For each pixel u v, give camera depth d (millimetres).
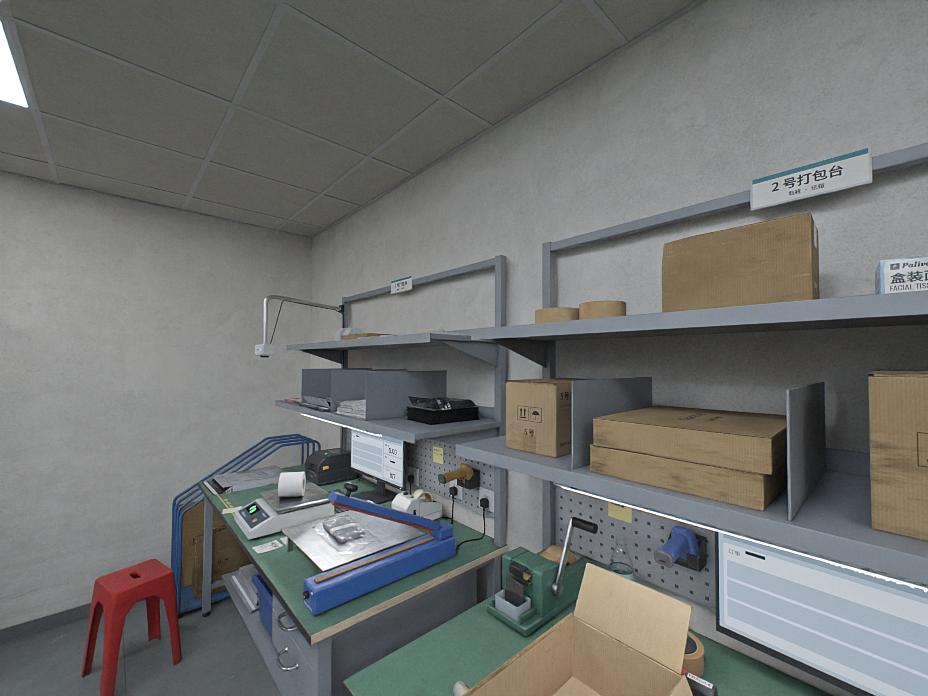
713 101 1097
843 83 902
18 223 2193
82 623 2297
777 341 980
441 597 1461
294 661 1297
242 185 2311
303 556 1489
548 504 1402
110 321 2442
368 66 1375
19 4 1141
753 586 885
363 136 1801
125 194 2446
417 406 1613
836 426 898
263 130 1758
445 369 1947
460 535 1677
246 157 1993
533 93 1508
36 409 2227
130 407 2499
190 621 2320
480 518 1742
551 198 1497
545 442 1011
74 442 2327
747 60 1040
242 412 2923
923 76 812
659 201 1200
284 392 3125
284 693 1584
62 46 1293
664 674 771
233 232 2904
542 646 847
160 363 2604
